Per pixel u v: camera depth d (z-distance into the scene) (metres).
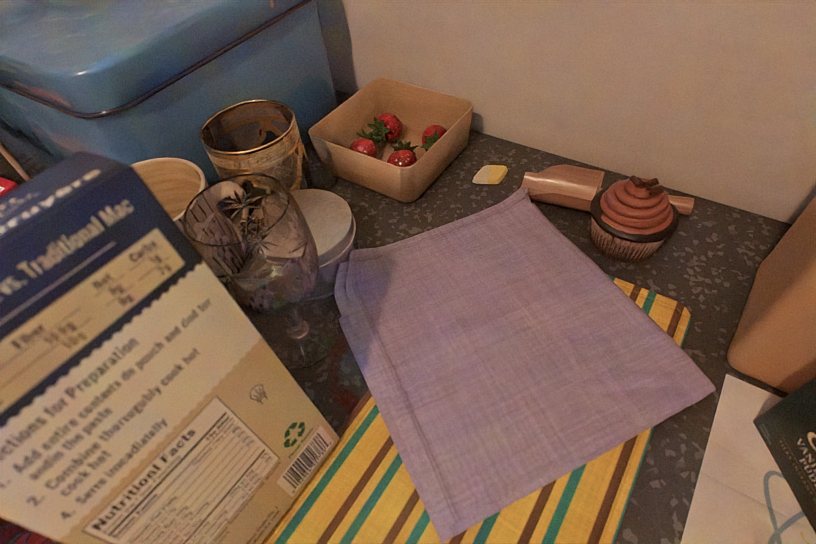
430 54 0.488
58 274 0.147
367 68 0.552
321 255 0.344
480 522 0.261
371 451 0.292
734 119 0.368
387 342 0.339
